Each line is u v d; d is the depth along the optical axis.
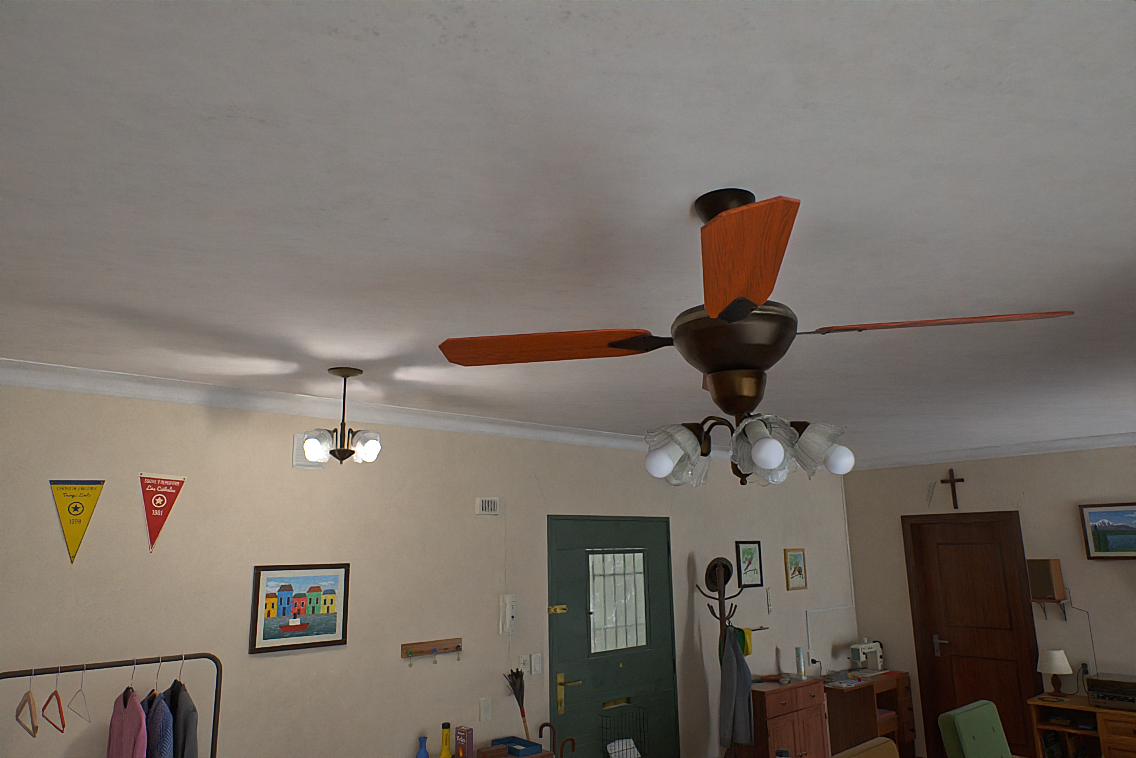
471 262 2.066
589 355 1.758
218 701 3.110
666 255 2.041
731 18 1.128
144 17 1.103
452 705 4.129
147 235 1.853
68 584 3.067
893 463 6.996
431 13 1.106
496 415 4.428
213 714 3.105
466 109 1.348
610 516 5.172
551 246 1.966
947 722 4.270
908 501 6.866
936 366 3.393
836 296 2.406
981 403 4.328
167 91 1.280
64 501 3.102
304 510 3.765
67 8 1.082
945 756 6.506
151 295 2.281
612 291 2.320
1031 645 5.998
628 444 5.389
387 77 1.253
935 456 6.708
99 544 3.161
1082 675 5.656
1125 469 5.702
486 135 1.434
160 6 1.082
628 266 2.116
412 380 3.480
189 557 3.381
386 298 2.347
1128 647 5.552
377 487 4.050
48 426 3.112
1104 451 5.815
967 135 1.465
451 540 4.301
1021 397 4.168
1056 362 3.359
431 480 4.280
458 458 4.426
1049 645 5.918
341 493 3.909
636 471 5.421
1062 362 3.361
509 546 4.564
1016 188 1.690
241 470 3.595
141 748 2.715
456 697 4.153
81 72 1.226
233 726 3.385
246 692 3.444
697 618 5.592
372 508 4.011
